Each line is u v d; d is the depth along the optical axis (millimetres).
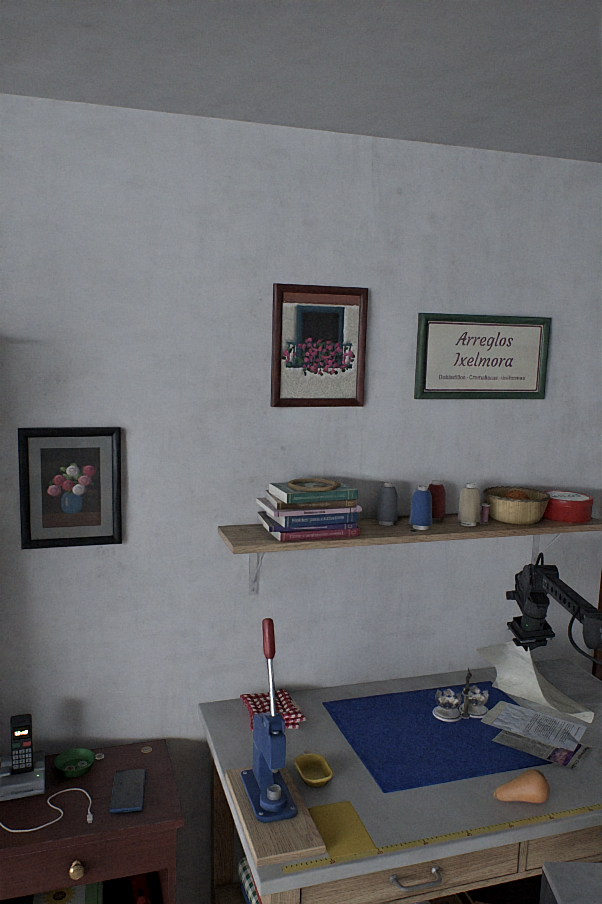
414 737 1880
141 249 1806
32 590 1853
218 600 2006
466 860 1558
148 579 1939
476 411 2156
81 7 1206
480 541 2230
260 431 1968
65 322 1779
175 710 2018
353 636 2149
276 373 1935
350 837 1505
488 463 2196
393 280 2016
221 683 2047
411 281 2032
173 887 1729
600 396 2279
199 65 1455
